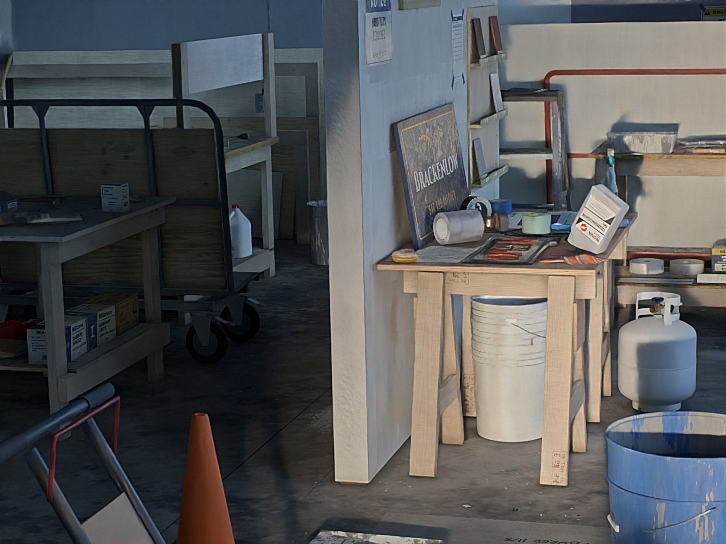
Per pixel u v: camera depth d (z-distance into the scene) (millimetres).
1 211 6538
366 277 5379
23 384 7002
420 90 6049
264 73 9173
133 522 2941
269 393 6752
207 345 7271
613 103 8489
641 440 4166
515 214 6487
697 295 7722
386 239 5623
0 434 6226
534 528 5021
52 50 11589
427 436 5561
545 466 5438
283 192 10742
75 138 7405
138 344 6692
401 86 5768
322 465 5733
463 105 6799
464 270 5347
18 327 6593
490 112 7310
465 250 5633
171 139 7279
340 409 5457
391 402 5752
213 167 7264
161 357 7033
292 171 10713
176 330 8020
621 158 7703
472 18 6872
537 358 5918
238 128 10809
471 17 6852
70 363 6233
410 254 5436
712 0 10292
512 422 5950
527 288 5550
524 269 5291
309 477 5599
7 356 6238
